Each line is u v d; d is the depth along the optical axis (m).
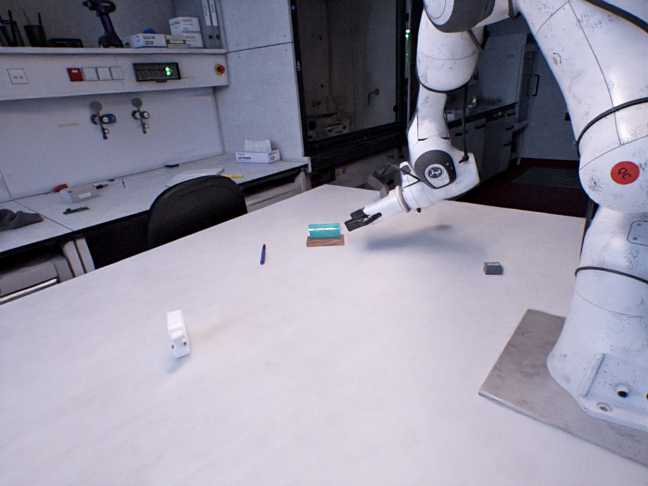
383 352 0.685
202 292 0.934
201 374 0.667
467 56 0.675
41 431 0.580
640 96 0.396
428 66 0.702
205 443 0.538
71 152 1.978
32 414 0.612
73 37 1.967
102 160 2.092
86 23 1.996
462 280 0.898
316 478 0.479
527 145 5.419
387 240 1.145
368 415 0.561
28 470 0.521
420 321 0.762
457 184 0.923
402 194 1.028
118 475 0.504
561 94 4.969
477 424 0.535
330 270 0.992
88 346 0.766
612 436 0.495
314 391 0.612
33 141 1.854
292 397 0.603
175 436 0.552
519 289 0.845
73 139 1.973
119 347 0.756
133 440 0.552
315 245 1.137
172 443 0.542
